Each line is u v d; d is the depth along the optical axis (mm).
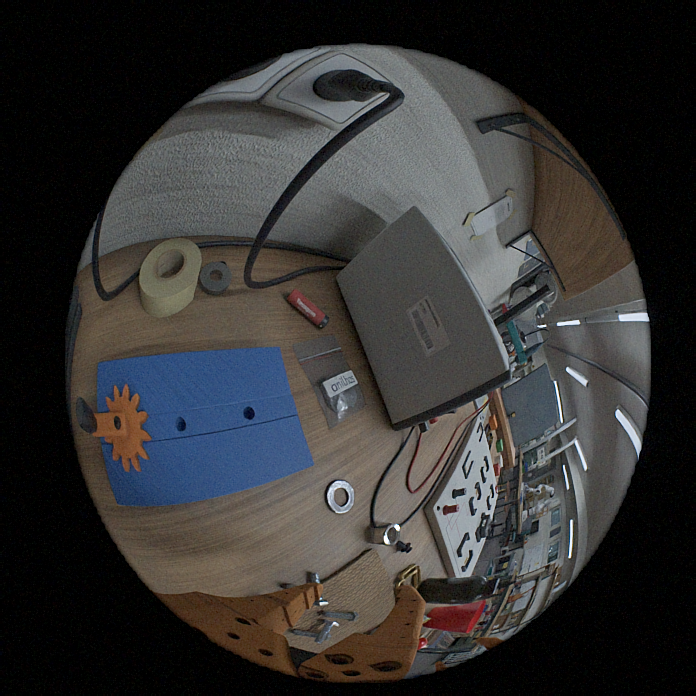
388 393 242
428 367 208
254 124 67
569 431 2663
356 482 184
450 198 265
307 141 117
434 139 137
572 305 999
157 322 101
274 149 111
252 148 95
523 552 2230
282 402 147
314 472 161
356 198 227
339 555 134
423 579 169
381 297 236
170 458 71
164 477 62
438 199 264
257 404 132
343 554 137
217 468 94
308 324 223
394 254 218
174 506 66
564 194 93
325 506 152
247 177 127
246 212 171
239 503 107
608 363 612
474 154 154
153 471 57
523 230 411
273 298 202
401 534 188
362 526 164
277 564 97
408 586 56
